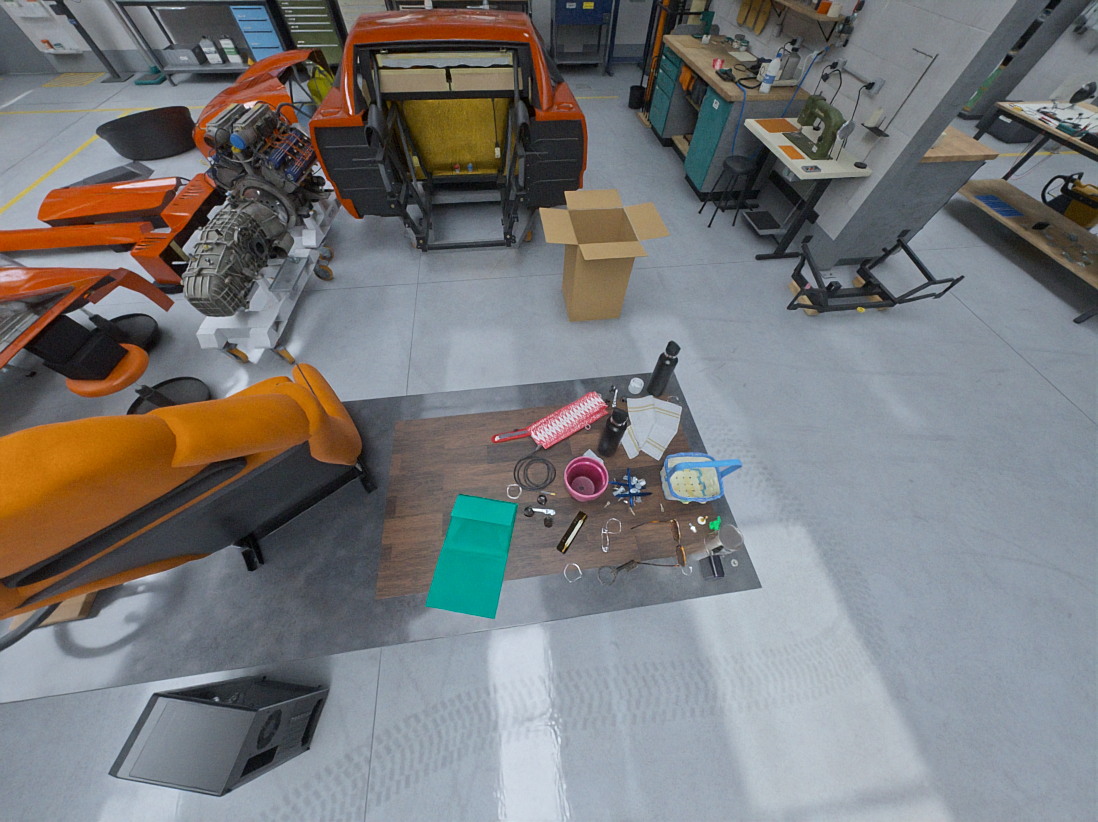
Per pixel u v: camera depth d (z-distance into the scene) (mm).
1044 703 1545
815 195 2766
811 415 2333
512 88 2574
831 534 1920
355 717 1474
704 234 3435
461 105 2685
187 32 5283
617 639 1642
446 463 1275
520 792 1366
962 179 2637
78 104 4813
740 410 2342
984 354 2662
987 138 4846
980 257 3334
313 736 1440
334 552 1108
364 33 2341
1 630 979
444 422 1366
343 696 1510
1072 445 2252
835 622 1697
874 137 2589
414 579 1070
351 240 3261
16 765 1373
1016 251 3402
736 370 2526
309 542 1122
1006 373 2566
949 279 2638
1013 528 1958
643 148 4426
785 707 1522
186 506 609
